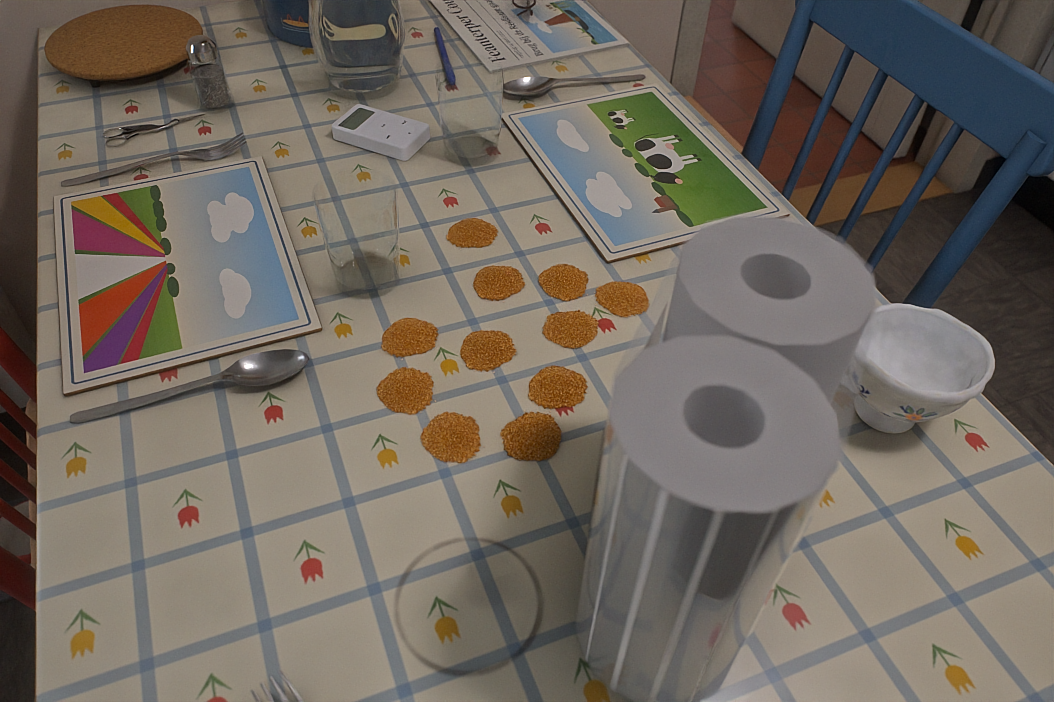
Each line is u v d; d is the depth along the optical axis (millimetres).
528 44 1117
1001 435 681
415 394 686
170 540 597
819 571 592
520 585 579
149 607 562
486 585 578
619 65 1093
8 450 1561
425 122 986
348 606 565
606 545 442
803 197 2165
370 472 641
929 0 2051
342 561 589
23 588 804
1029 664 549
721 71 2623
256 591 571
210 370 709
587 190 892
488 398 695
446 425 656
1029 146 781
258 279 782
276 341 731
